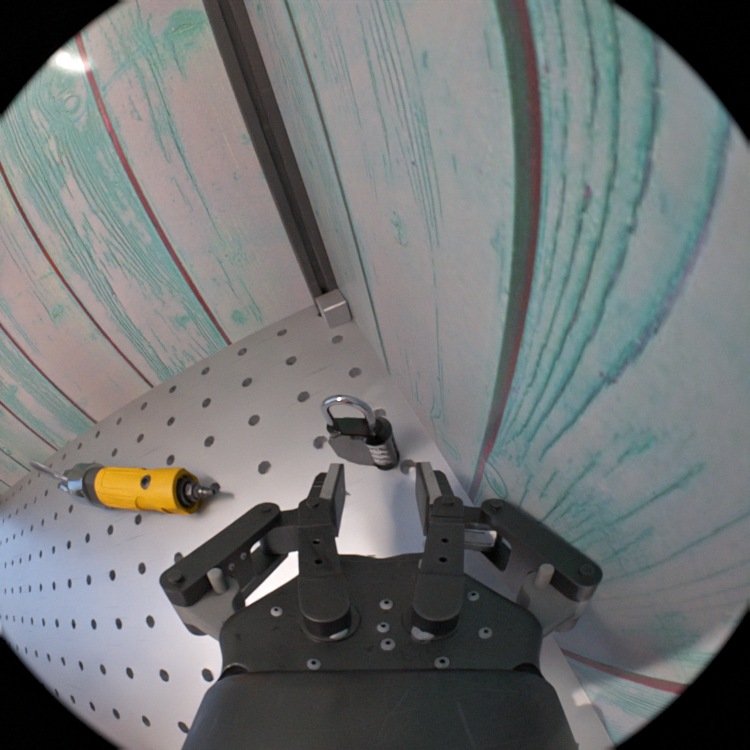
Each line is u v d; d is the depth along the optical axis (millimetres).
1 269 140
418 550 176
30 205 130
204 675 128
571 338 54
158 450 272
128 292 252
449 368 131
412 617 57
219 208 245
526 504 106
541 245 50
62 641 118
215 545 85
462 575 67
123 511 230
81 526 222
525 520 94
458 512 105
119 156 161
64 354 247
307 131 150
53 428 290
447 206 74
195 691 115
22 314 185
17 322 185
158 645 140
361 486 213
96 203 177
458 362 118
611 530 56
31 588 157
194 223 243
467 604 62
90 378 285
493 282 73
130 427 305
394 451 203
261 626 56
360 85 71
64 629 130
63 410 286
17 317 182
